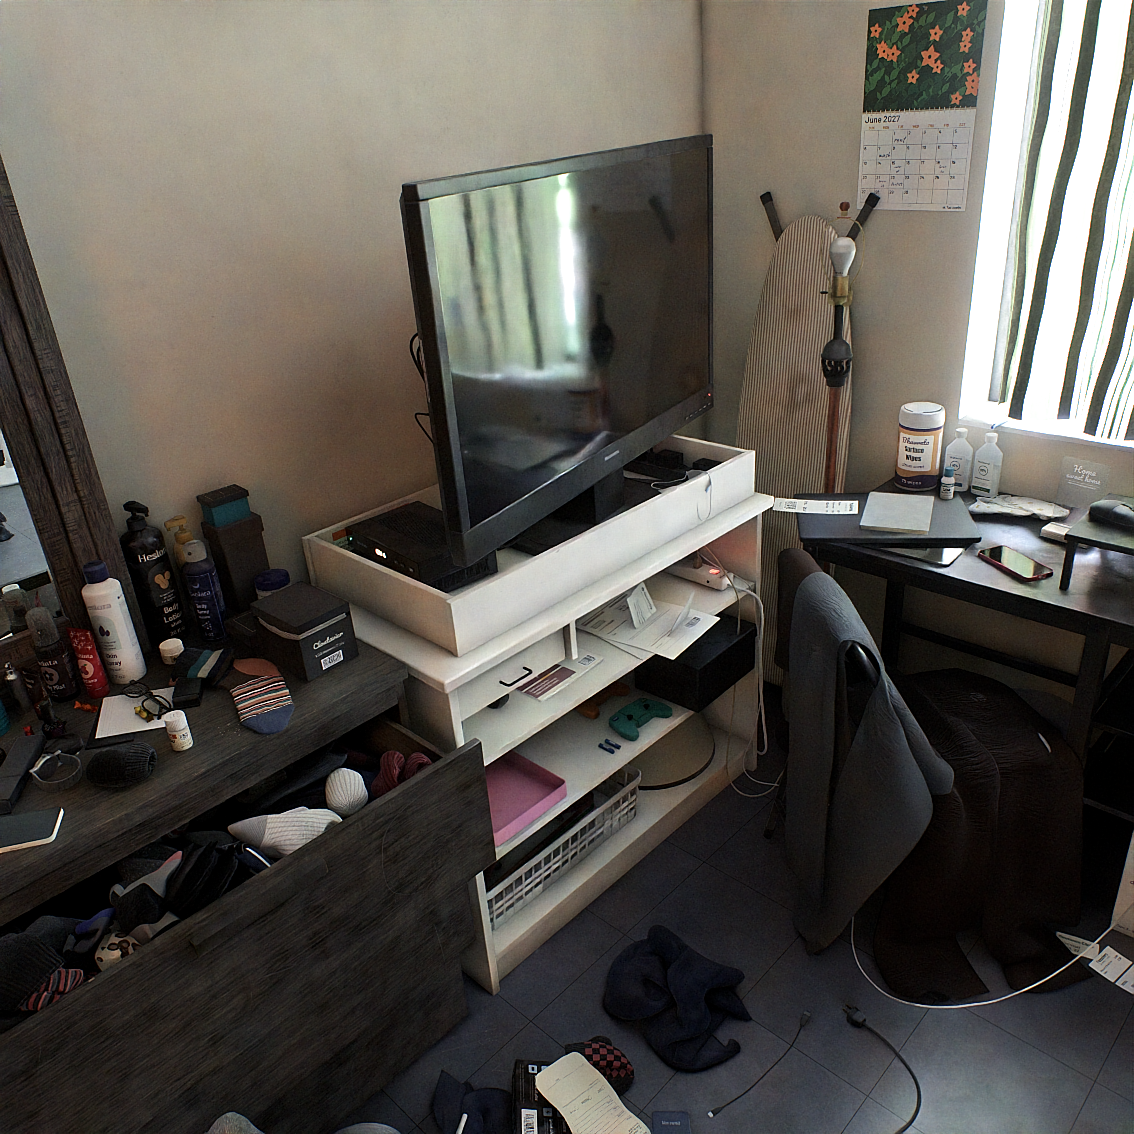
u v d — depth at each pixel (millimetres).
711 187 2327
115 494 1769
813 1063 1899
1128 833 2397
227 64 1711
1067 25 2113
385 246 2042
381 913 1514
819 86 2404
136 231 1675
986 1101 1805
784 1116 1807
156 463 1809
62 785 1445
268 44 1754
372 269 2034
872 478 2707
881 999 2019
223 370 1856
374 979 1691
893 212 2391
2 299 1493
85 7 1531
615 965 2089
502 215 1691
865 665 1784
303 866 1370
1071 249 2165
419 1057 1974
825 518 2309
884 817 1809
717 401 2986
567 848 2237
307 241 1911
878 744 1787
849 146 2407
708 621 2281
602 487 2181
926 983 2032
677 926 2234
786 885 2323
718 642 2410
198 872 1308
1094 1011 1958
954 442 2415
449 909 1789
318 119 1861
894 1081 1854
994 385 2554
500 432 1807
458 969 1969
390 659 1728
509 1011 2058
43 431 1585
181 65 1657
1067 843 2031
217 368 1846
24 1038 1130
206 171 1734
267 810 1626
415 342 2164
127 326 1706
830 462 2436
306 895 1389
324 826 1463
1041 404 2340
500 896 2218
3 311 1498
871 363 2581
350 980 1648
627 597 2410
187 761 1494
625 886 2358
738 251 2738
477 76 2097
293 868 1358
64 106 1546
